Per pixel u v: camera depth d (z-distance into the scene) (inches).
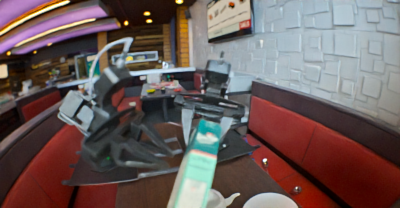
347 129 22.67
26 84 118.31
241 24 62.02
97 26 132.05
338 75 29.92
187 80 143.97
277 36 48.87
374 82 19.65
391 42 12.22
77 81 109.17
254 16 57.51
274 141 45.63
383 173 12.09
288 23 41.40
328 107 27.39
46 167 18.65
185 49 158.21
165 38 224.61
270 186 22.26
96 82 6.78
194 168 7.63
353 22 20.11
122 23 174.93
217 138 9.16
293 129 37.40
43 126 21.99
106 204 27.00
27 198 9.87
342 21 23.07
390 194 8.77
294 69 45.81
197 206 6.38
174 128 45.63
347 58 26.01
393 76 14.16
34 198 11.56
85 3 71.77
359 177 17.46
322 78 35.45
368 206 12.84
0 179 6.10
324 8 26.47
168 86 113.13
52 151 22.43
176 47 181.04
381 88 18.29
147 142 10.09
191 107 12.19
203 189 7.03
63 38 133.70
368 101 22.43
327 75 33.54
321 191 27.86
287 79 49.53
